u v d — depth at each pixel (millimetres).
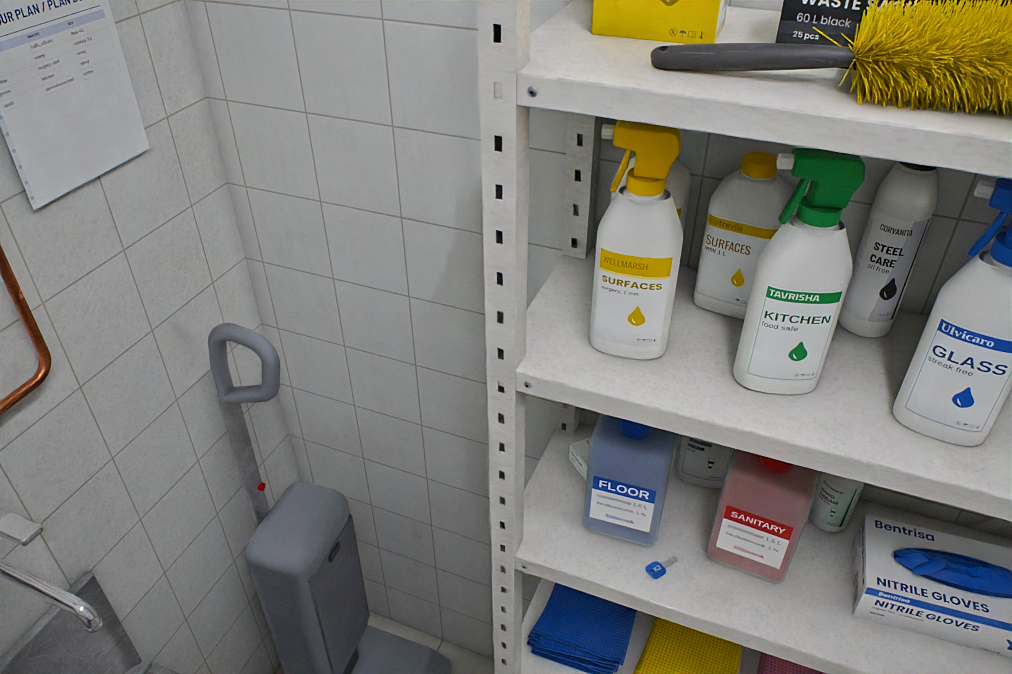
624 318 862
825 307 769
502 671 1288
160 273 1222
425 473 1571
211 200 1292
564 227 1056
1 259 933
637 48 725
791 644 975
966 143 566
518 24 651
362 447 1604
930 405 769
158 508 1344
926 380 760
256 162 1264
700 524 1129
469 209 1153
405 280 1286
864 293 894
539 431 1369
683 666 1299
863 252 879
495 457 977
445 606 1845
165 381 1289
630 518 1062
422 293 1288
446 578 1770
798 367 817
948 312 715
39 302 1027
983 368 720
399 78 1071
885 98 610
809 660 971
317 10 1059
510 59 666
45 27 933
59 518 1142
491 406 926
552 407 1323
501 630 1213
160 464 1323
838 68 678
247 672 1750
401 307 1326
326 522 1429
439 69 1040
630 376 871
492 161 731
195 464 1412
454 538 1664
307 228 1305
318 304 1404
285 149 1224
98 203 1080
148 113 1125
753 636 987
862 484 1057
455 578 1755
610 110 659
